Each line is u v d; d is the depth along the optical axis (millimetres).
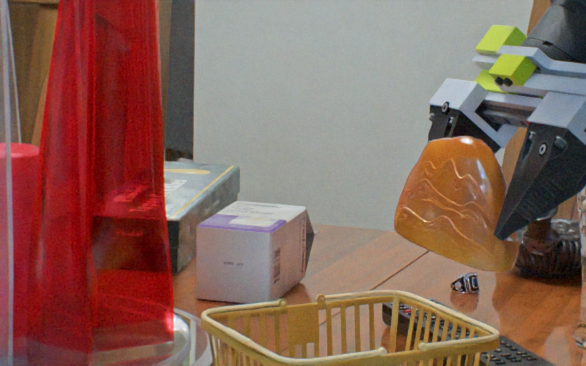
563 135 889
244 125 3080
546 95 927
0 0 1186
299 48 3023
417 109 2973
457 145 942
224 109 3087
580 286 1592
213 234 1487
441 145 951
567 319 1477
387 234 1785
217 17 3062
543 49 957
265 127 3068
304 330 1202
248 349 1090
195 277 1584
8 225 1215
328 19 2997
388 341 1395
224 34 3063
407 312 1408
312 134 3042
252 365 1098
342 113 3017
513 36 1008
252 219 1514
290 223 1525
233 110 3082
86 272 1232
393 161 3002
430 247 957
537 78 947
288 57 3032
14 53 4472
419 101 2969
